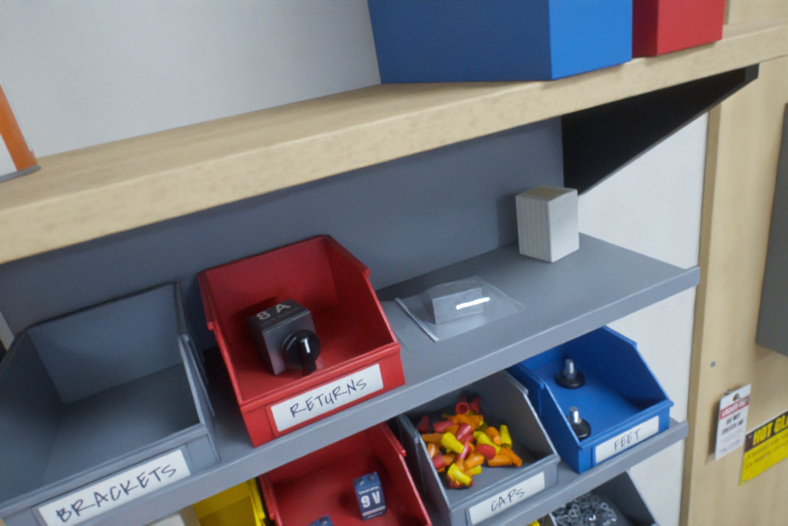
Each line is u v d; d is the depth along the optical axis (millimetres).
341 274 488
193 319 502
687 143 714
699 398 883
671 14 303
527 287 517
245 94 472
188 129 412
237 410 413
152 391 450
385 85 481
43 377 428
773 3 671
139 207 227
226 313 498
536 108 293
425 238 578
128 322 458
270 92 480
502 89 288
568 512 673
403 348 454
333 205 523
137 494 333
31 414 383
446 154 556
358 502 501
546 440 510
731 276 814
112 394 457
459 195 578
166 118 453
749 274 832
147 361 475
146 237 463
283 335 432
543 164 611
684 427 551
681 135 705
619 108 531
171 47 438
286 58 477
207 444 345
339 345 466
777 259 817
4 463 322
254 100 477
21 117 412
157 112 449
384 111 289
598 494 708
